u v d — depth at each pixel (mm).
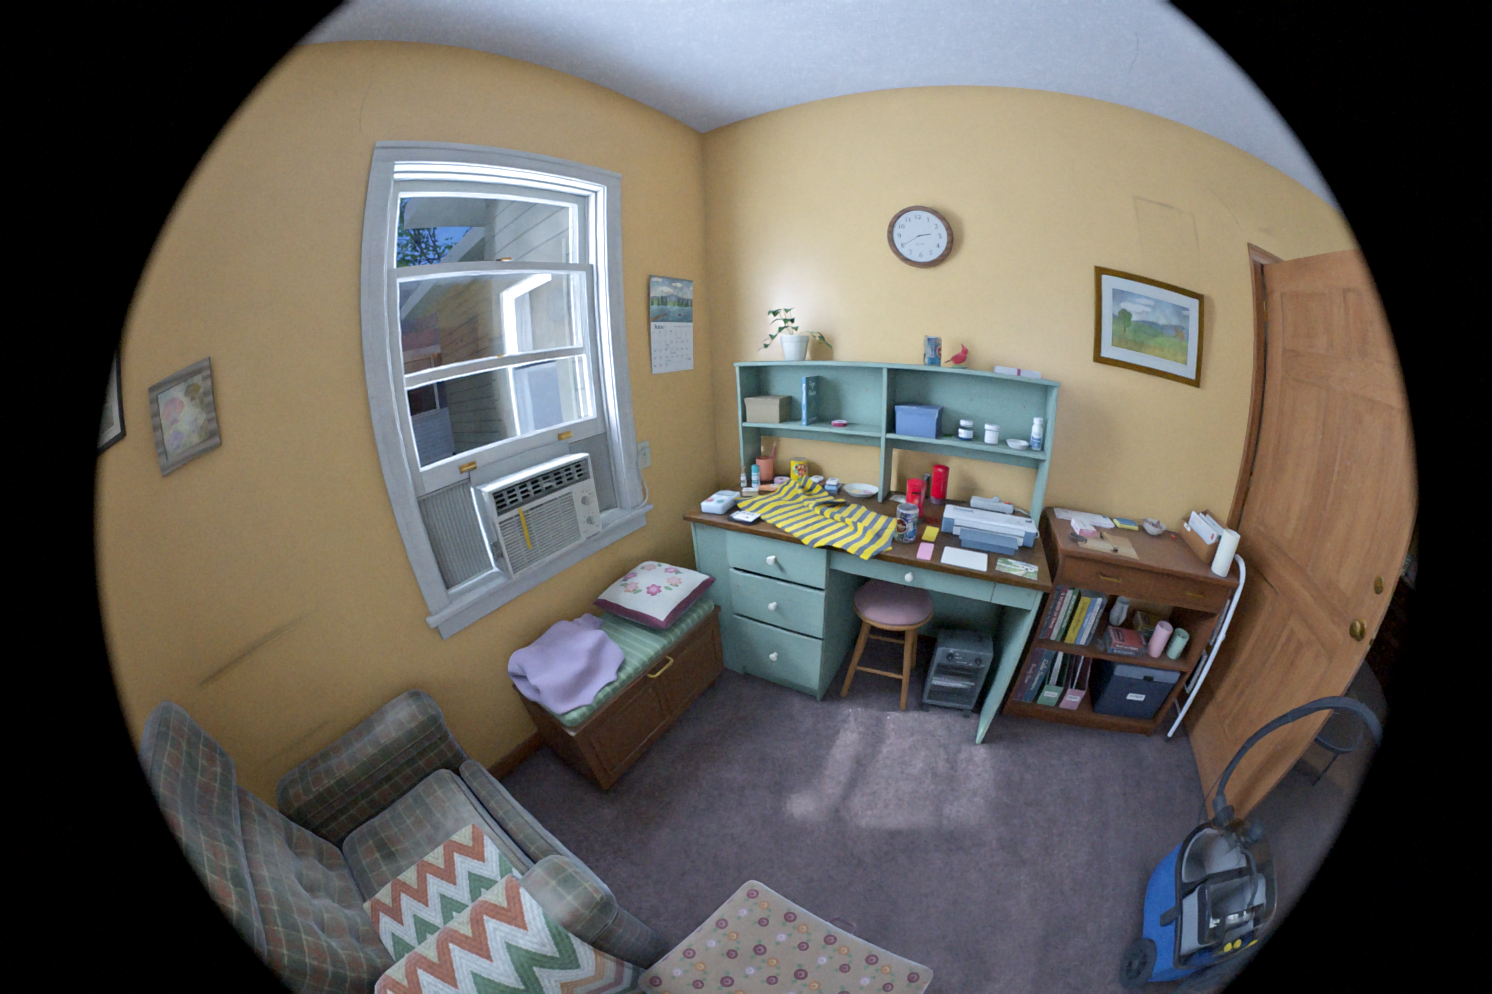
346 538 687
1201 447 920
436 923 330
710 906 807
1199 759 750
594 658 1163
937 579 1157
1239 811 373
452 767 798
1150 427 1044
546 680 1008
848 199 1323
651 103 1099
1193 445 942
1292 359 414
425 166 567
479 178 772
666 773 1278
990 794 1054
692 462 1973
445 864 468
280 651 489
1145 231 750
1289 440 510
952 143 1003
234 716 304
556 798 1123
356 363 630
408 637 870
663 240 1475
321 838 346
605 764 1098
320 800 403
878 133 1118
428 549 915
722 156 1463
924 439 1404
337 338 560
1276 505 607
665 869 919
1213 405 833
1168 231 683
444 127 535
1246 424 744
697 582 1486
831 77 950
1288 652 431
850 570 1303
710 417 2035
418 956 197
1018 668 1331
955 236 1192
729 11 553
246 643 390
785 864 940
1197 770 737
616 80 875
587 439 1476
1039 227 1002
